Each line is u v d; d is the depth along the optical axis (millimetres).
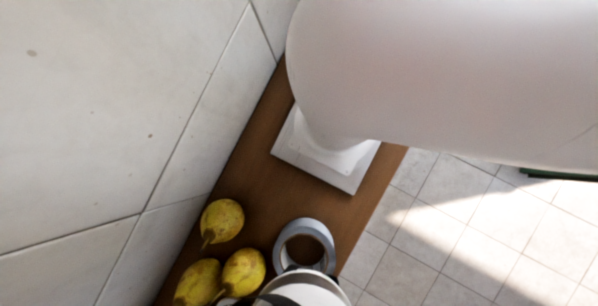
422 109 69
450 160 1079
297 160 344
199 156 285
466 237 1063
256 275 304
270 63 345
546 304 1019
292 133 346
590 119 59
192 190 314
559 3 53
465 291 1059
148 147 195
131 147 178
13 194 120
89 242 186
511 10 54
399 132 81
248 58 277
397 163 342
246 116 361
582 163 71
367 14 59
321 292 104
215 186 375
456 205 1072
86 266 197
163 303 381
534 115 62
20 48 96
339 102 77
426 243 1083
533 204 1033
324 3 63
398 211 1102
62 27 105
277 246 314
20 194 123
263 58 315
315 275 128
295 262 356
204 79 219
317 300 94
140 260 277
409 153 1101
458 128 71
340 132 102
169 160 233
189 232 382
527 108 61
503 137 70
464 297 1058
